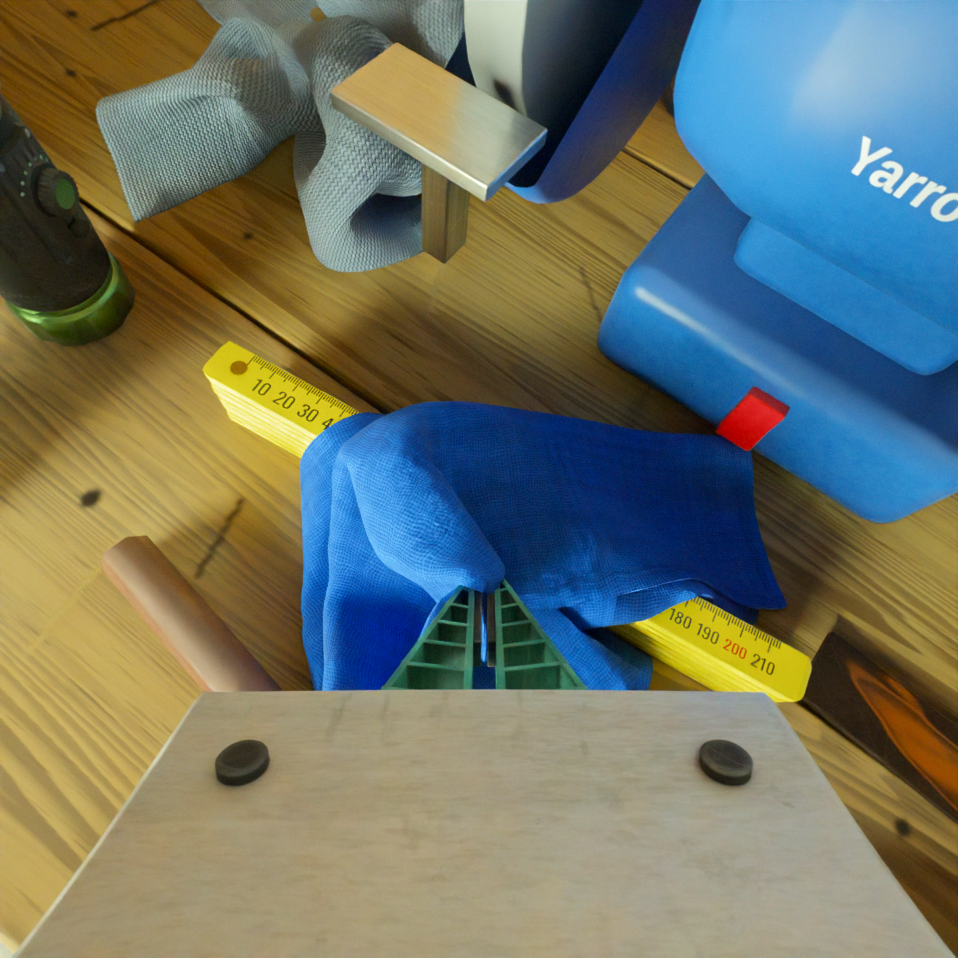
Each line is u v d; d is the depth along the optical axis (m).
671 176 0.337
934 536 0.265
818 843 0.064
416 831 0.065
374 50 0.265
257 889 0.059
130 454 0.241
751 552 0.250
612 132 0.258
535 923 0.056
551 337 0.285
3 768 0.196
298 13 0.353
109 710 0.205
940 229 0.166
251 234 0.288
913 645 0.245
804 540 0.258
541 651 0.143
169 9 0.342
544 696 0.086
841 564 0.255
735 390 0.243
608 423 0.270
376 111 0.185
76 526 0.228
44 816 0.192
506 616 0.159
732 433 0.251
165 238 0.282
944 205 0.161
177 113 0.293
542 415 0.233
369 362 0.269
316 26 0.256
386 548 0.182
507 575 0.201
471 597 0.164
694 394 0.258
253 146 0.305
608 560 0.202
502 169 0.181
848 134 0.162
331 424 0.217
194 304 0.270
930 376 0.228
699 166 0.340
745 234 0.229
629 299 0.241
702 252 0.239
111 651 0.212
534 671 0.132
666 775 0.073
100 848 0.063
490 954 0.053
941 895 0.212
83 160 0.295
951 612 0.252
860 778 0.223
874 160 0.163
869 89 0.154
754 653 0.201
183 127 0.299
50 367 0.251
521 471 0.213
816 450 0.242
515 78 0.198
